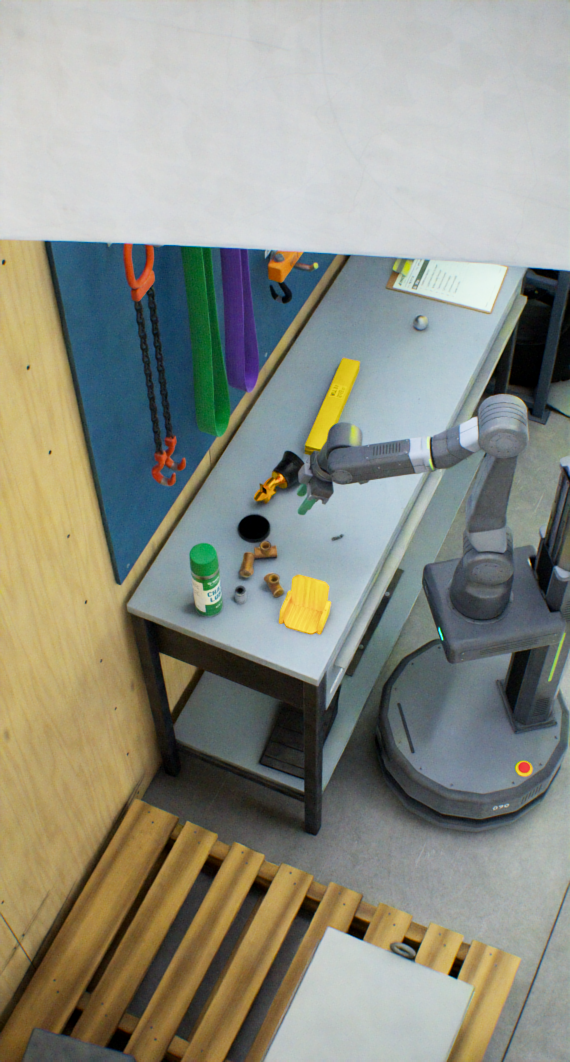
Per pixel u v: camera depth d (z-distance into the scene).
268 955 3.202
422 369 3.418
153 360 2.648
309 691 2.898
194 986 3.154
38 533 2.448
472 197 0.318
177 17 0.313
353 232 0.346
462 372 3.409
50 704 2.783
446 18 0.280
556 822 3.567
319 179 0.336
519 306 3.659
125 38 0.326
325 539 3.076
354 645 2.967
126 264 2.248
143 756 3.526
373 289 3.618
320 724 3.041
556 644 3.124
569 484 2.713
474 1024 3.074
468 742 3.457
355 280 3.643
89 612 2.821
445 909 3.419
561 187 0.303
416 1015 2.790
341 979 2.847
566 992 3.261
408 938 3.246
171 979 3.166
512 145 0.300
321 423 3.261
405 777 3.429
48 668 2.709
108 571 2.845
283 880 3.329
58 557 2.571
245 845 3.551
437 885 3.463
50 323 2.208
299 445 3.261
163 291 2.574
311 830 3.540
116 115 0.349
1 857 2.799
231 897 3.302
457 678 3.581
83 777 3.131
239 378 2.982
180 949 3.216
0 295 2.018
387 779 3.566
